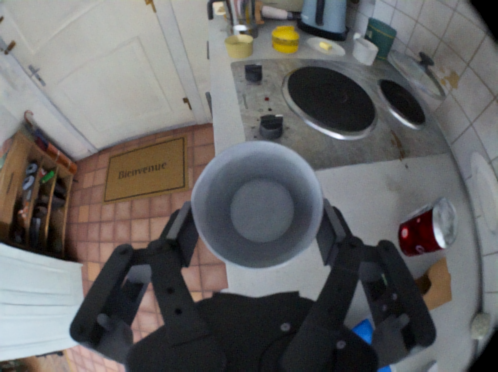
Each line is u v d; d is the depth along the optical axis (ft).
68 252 3.812
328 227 0.295
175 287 0.191
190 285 3.372
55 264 2.643
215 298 0.201
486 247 0.362
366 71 1.126
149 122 4.478
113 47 2.332
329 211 0.322
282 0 1.550
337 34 1.312
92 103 3.362
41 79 2.091
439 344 0.293
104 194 4.355
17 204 2.598
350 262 0.212
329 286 0.172
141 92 3.545
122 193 4.296
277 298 0.193
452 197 0.650
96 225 4.056
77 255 3.764
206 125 4.802
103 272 0.218
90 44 2.061
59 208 3.921
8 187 1.888
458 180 0.677
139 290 0.263
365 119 0.878
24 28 0.882
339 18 1.133
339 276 0.180
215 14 1.867
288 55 1.246
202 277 3.421
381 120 0.915
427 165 0.771
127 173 4.505
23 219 2.446
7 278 1.205
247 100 1.041
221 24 1.661
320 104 0.938
